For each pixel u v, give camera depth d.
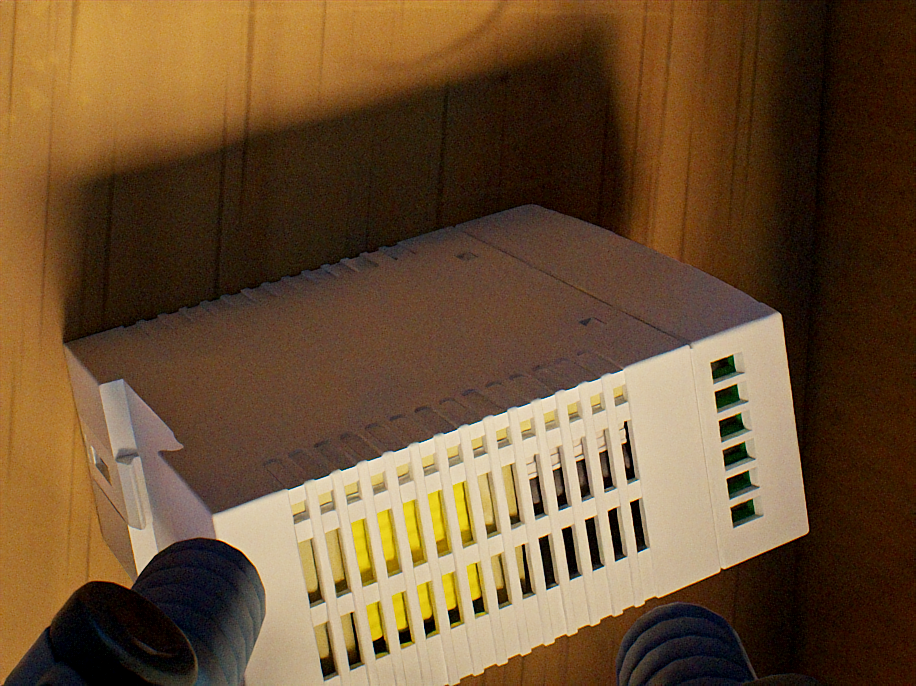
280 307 0.335
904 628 0.382
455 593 0.278
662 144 0.390
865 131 0.392
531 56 0.373
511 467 0.283
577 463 0.287
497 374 0.289
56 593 0.339
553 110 0.377
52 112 0.329
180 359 0.317
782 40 0.402
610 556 0.286
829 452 0.405
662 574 0.291
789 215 0.408
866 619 0.393
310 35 0.351
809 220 0.411
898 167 0.382
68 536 0.339
